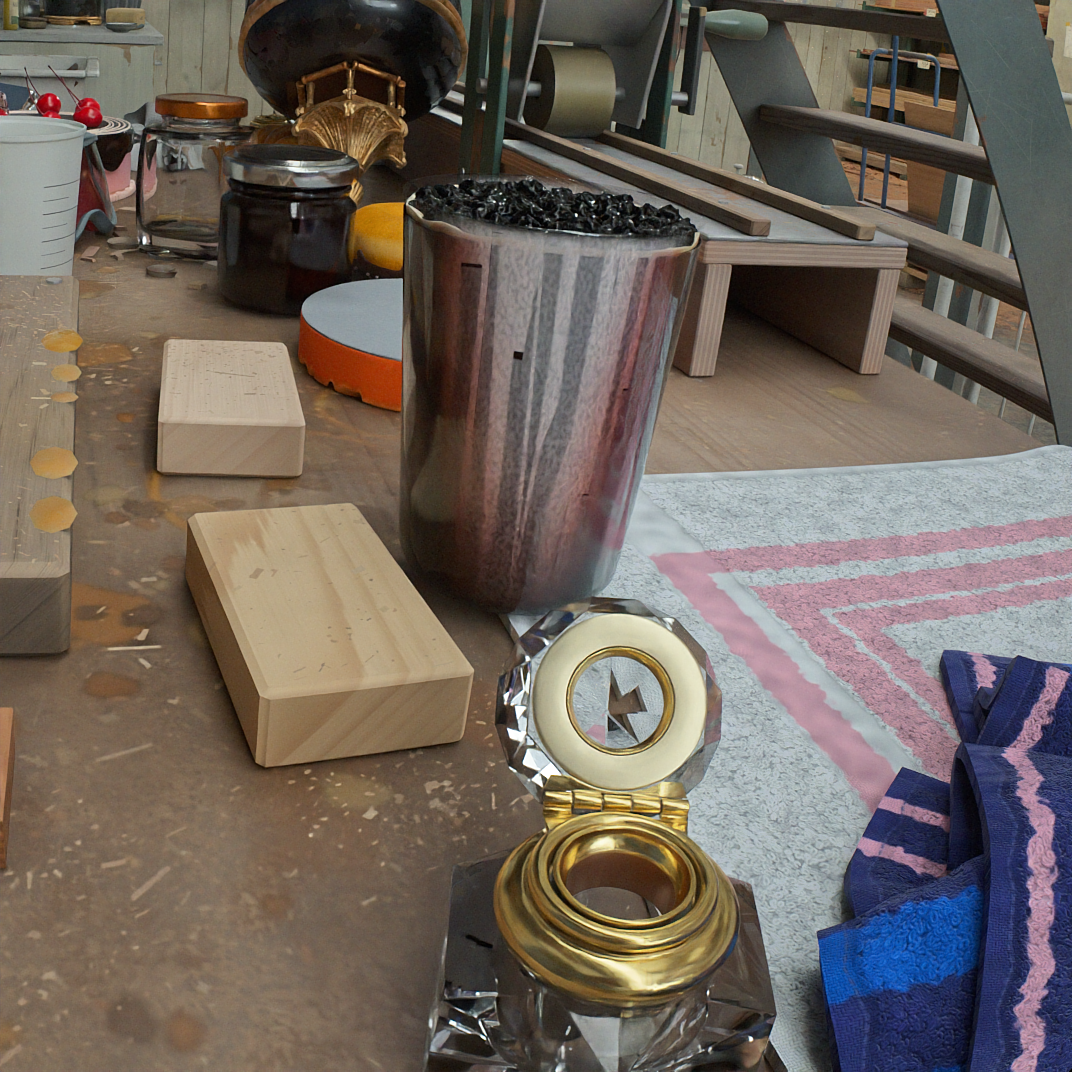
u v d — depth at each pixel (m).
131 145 0.938
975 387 2.495
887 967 0.172
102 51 3.257
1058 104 1.513
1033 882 0.170
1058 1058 0.125
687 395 0.534
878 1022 0.163
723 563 0.362
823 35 8.299
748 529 0.386
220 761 0.266
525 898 0.174
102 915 0.215
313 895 0.224
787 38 2.252
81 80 2.465
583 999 0.158
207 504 0.402
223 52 4.898
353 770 0.265
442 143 0.974
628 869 0.184
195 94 0.755
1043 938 0.159
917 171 4.930
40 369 0.440
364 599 0.298
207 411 0.423
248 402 0.434
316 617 0.288
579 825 0.186
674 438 0.480
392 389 0.495
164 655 0.309
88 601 0.334
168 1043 0.185
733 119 5.298
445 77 0.937
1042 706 0.232
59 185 0.621
